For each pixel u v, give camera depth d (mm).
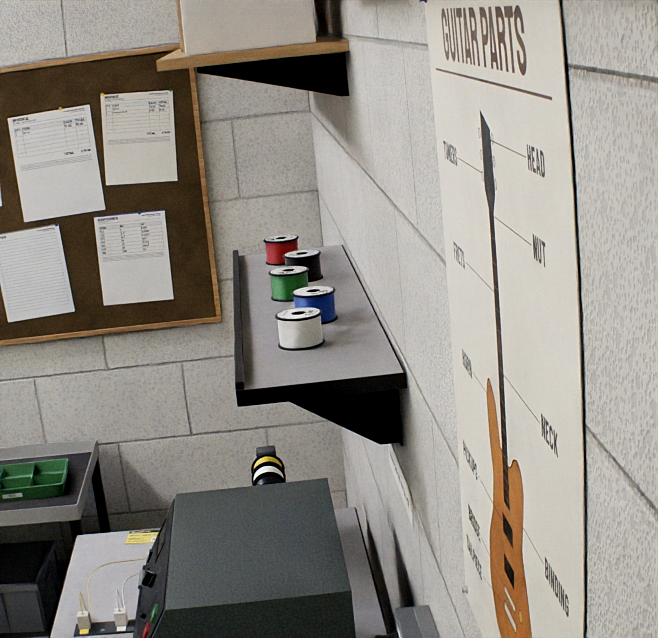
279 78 1933
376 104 1577
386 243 1651
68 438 3230
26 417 3207
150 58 2987
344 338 1753
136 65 2988
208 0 1881
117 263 3109
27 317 3127
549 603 817
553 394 753
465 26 896
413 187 1317
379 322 1824
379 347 1691
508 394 900
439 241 1176
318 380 1569
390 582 2176
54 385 3191
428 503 1487
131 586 2336
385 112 1490
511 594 961
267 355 1705
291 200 3113
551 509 788
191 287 3139
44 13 2949
